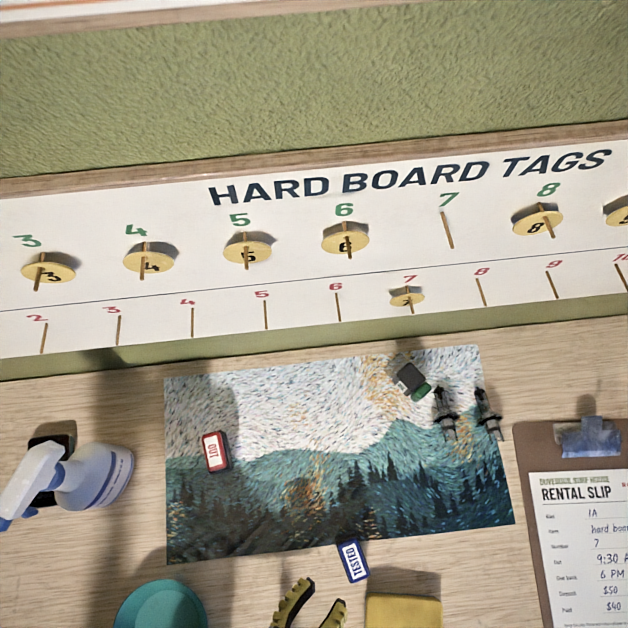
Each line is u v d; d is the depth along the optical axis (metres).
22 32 0.226
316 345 0.861
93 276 0.463
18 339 0.609
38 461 0.558
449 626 0.736
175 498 0.787
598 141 0.349
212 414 0.826
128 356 0.794
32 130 0.297
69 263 0.433
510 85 0.307
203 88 0.281
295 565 0.759
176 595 0.742
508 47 0.278
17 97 0.272
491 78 0.299
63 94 0.273
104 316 0.567
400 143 0.342
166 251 0.432
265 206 0.380
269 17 0.243
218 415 0.826
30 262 0.423
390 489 0.792
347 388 0.840
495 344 0.865
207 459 0.734
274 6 0.228
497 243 0.496
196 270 0.477
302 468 0.801
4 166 0.325
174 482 0.794
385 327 0.801
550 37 0.274
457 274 0.566
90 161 0.330
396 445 0.812
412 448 0.811
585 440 0.802
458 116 0.329
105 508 0.783
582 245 0.525
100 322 0.585
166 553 0.763
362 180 0.361
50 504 0.761
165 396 0.835
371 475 0.798
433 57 0.278
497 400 0.836
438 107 0.318
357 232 0.407
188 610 0.736
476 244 0.492
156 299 0.536
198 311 0.587
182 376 0.845
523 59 0.287
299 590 0.672
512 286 0.628
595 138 0.345
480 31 0.265
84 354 0.755
